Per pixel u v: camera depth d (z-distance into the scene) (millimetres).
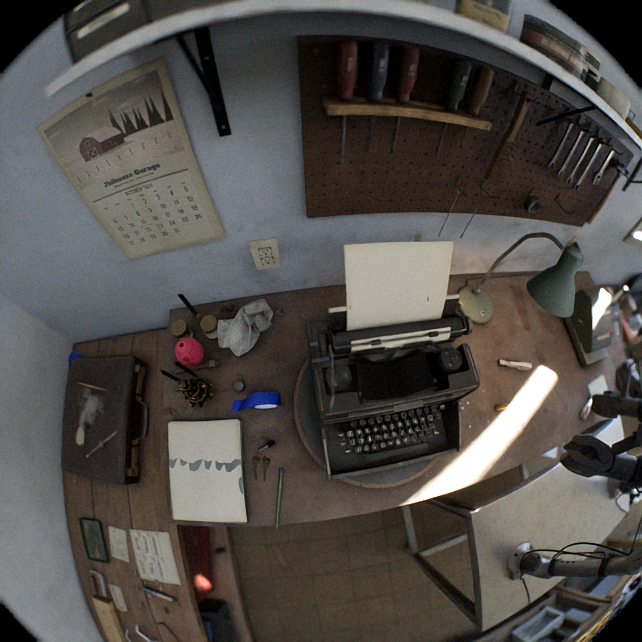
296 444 680
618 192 436
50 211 378
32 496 500
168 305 833
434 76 275
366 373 567
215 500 598
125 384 747
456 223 649
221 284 784
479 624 401
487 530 527
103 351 902
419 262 472
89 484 690
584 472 359
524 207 520
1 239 357
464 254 786
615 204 490
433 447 617
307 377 712
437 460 617
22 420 568
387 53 224
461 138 387
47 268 521
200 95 294
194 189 458
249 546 1230
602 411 579
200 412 715
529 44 123
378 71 252
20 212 334
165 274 689
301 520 599
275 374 758
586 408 644
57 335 826
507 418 681
